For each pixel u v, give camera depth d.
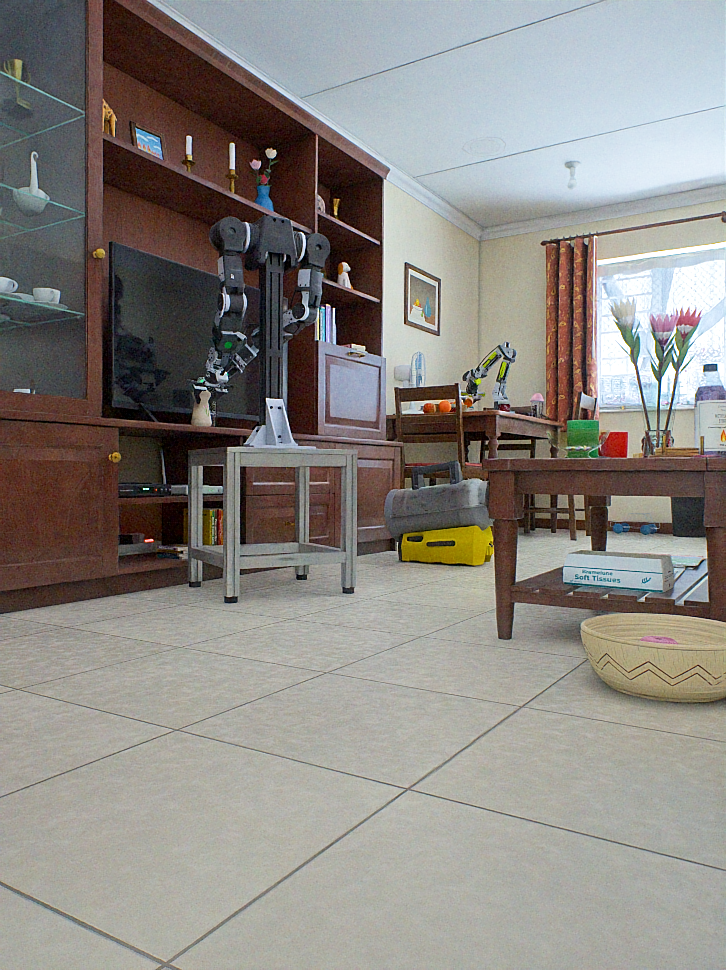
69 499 2.221
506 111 3.977
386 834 0.822
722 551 1.549
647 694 1.310
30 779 0.964
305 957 0.612
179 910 0.677
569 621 2.035
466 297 5.739
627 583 1.734
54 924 0.654
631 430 5.329
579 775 0.987
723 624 1.456
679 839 0.814
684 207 5.136
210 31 3.274
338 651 1.674
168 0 3.061
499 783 0.960
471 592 2.531
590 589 1.740
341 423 3.599
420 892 0.708
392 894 0.704
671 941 0.636
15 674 1.467
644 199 5.211
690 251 5.215
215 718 1.209
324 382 3.465
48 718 1.205
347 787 0.945
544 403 5.661
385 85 3.719
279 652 1.661
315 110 3.964
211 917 0.666
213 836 0.815
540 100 3.858
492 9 3.108
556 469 1.707
